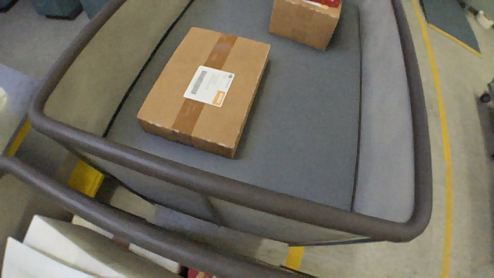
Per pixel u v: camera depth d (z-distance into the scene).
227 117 0.519
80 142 0.297
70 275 0.244
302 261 1.096
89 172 0.961
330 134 0.604
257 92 0.637
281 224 0.441
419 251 1.141
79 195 0.271
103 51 0.470
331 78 0.683
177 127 0.499
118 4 0.442
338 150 0.588
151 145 0.551
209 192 0.292
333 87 0.669
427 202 0.302
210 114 0.518
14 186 0.317
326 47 0.739
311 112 0.626
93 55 0.441
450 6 2.405
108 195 1.138
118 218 0.264
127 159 0.294
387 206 0.411
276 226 0.480
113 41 0.490
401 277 1.078
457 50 2.011
